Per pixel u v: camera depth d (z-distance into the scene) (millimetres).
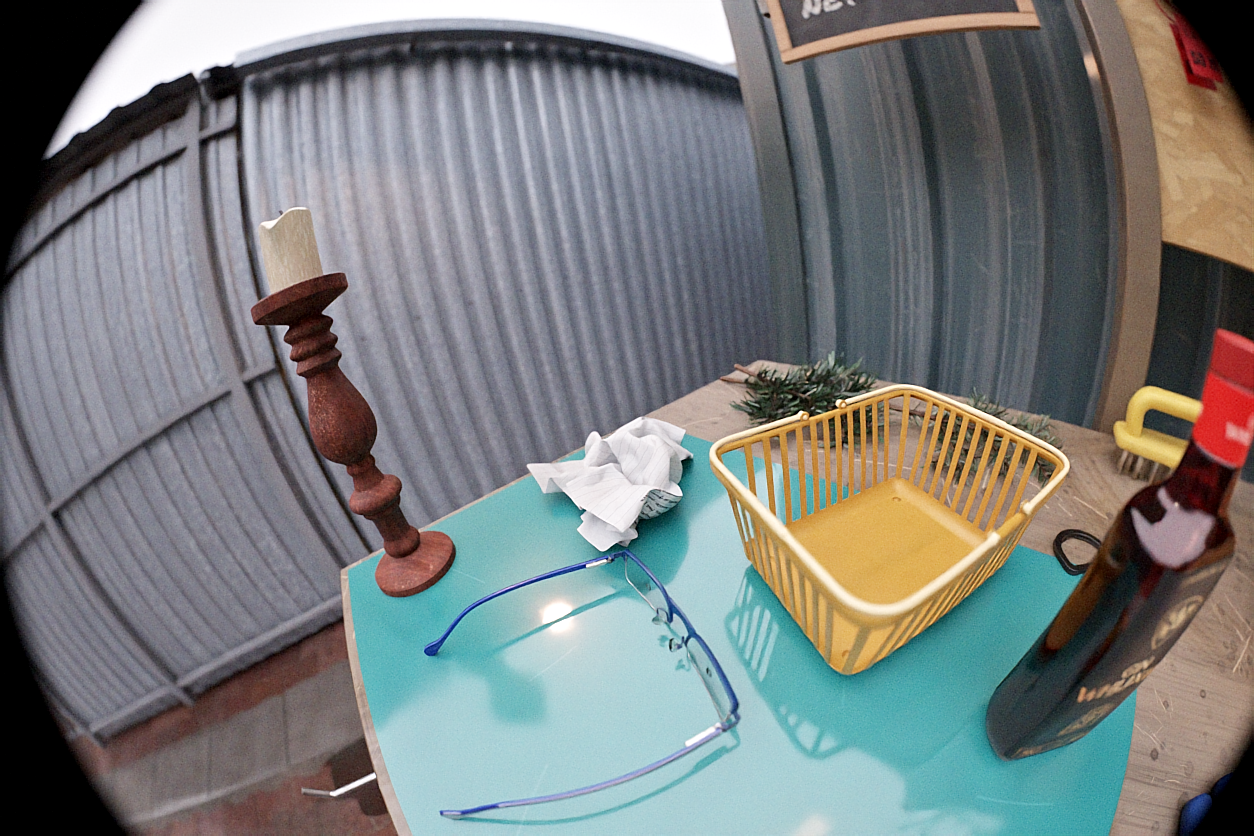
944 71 331
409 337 1188
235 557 862
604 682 176
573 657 192
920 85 372
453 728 149
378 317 1097
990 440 187
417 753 133
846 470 311
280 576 1002
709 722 148
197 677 650
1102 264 294
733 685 164
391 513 245
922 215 483
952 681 131
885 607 103
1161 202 119
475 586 250
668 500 268
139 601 504
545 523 311
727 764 127
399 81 844
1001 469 250
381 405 1184
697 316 2101
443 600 239
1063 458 136
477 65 996
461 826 100
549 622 217
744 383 515
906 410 251
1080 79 174
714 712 152
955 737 105
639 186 1636
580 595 235
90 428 361
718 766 127
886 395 246
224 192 600
